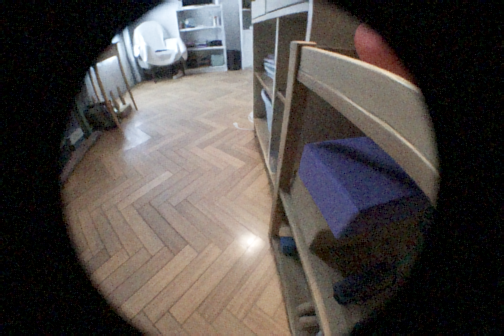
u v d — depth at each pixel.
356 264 0.273
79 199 0.780
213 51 2.876
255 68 0.940
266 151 0.856
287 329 0.423
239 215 0.714
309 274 0.267
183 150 1.079
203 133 1.235
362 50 0.150
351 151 0.265
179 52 2.435
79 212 0.718
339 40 0.267
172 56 2.372
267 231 0.658
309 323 0.371
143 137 1.225
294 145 0.326
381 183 0.212
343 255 0.287
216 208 0.742
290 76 0.251
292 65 0.237
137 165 0.978
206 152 1.057
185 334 0.412
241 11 2.276
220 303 0.479
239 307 0.471
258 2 0.571
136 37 2.223
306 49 0.198
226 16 2.542
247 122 1.351
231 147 1.093
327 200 0.241
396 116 0.093
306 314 0.406
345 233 0.215
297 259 0.519
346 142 0.285
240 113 1.484
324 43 0.271
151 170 0.941
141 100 1.898
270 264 0.566
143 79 2.693
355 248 0.294
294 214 0.355
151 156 1.041
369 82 0.111
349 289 0.221
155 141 1.174
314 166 0.263
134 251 0.595
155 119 1.456
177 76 2.667
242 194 0.799
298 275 0.483
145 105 1.753
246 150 1.065
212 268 0.558
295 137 0.314
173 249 0.607
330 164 0.242
